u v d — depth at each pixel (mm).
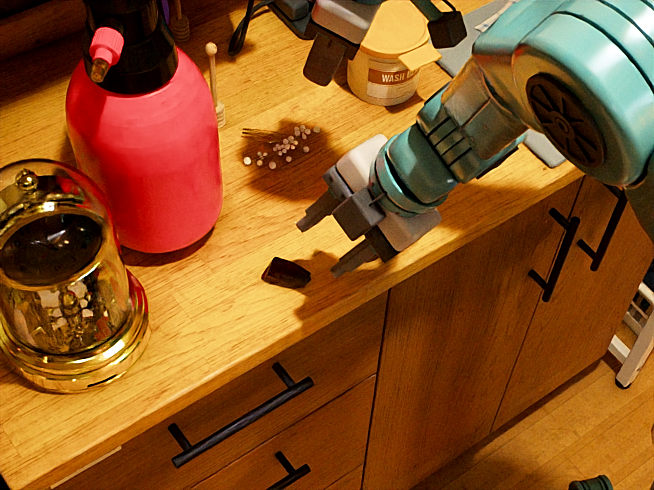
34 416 909
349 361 1182
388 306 1142
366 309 1108
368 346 1186
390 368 1282
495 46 557
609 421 1958
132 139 857
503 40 552
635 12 465
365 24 829
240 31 1188
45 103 1106
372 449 1469
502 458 1892
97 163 882
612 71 461
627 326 2081
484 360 1500
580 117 485
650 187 499
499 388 1656
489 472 1874
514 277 1328
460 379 1493
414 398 1424
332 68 918
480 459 1886
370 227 842
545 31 479
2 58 1127
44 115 1097
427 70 1195
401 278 1058
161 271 1006
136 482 1057
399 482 1683
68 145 1078
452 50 1204
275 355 1048
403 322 1201
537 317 1512
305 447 1293
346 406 1280
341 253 1041
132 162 872
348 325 1109
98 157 876
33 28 1124
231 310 990
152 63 825
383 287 1046
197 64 1161
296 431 1235
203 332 974
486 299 1321
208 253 1023
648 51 463
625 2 468
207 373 951
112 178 892
